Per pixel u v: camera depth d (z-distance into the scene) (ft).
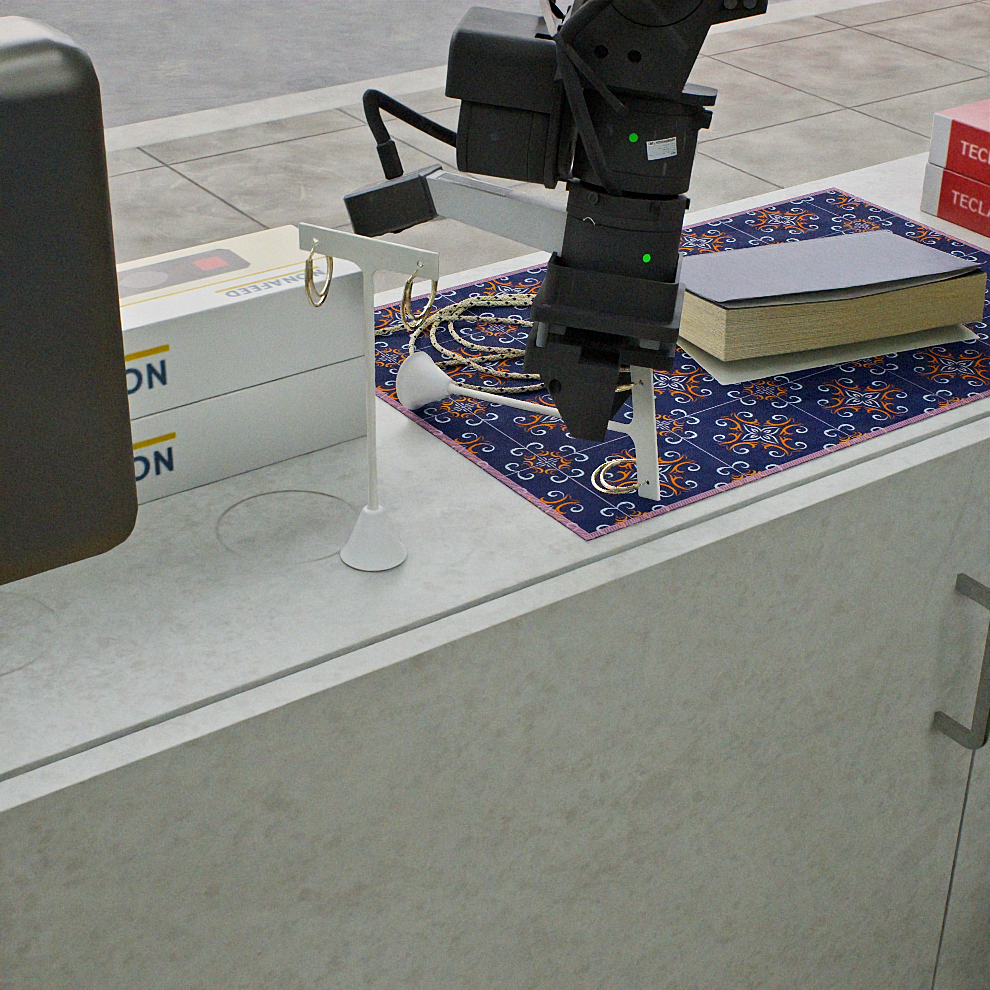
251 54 13.794
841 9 13.426
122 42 14.013
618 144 2.850
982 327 3.743
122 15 14.667
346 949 2.895
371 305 2.727
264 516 3.046
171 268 3.136
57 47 0.343
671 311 2.881
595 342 3.012
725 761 3.280
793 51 12.457
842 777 3.523
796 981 3.733
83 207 0.355
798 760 3.413
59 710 2.573
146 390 2.984
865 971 3.880
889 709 3.522
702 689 3.155
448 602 2.829
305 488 3.129
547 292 2.892
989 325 3.752
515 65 2.815
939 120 4.195
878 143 10.830
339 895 2.834
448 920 3.012
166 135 10.750
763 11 2.705
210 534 2.993
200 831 2.611
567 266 2.953
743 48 12.500
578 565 2.943
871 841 3.680
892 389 3.489
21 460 0.369
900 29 12.973
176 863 2.609
